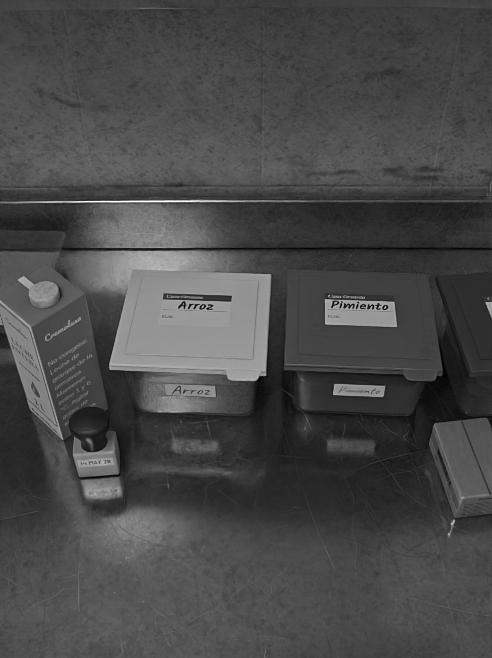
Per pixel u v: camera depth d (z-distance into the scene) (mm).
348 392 937
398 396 948
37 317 820
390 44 1008
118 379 1022
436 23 987
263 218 1165
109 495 898
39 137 1110
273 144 1115
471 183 1158
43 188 1172
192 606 803
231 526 868
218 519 875
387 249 1202
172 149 1123
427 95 1058
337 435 955
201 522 872
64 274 1169
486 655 763
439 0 727
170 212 1158
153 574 829
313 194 1176
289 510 882
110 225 1176
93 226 1178
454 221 1165
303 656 765
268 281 996
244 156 1130
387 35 999
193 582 822
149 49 1016
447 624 786
